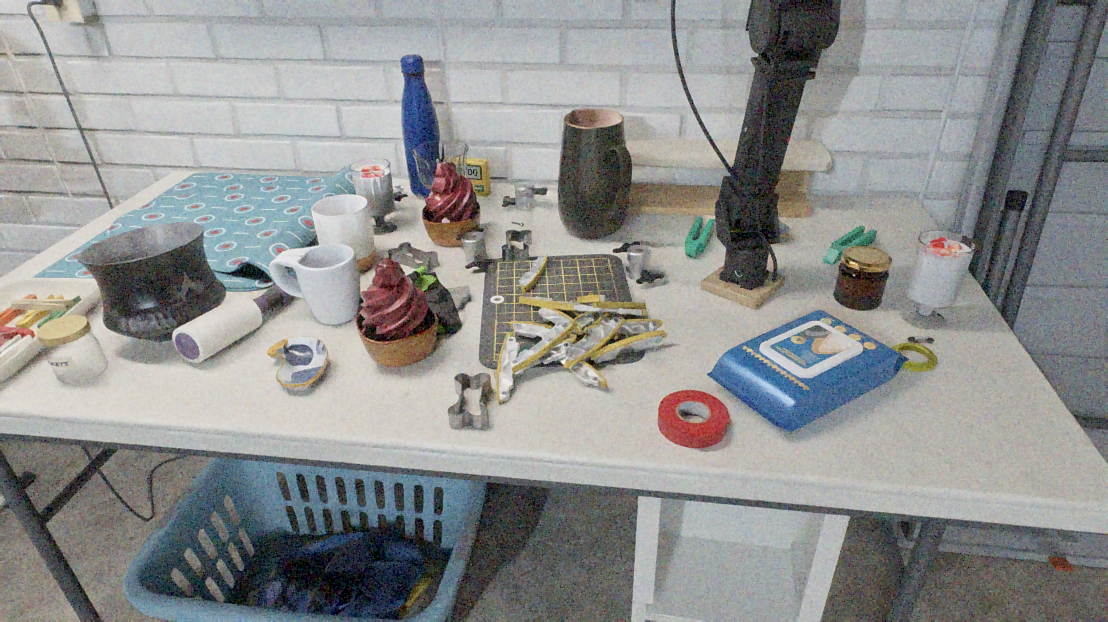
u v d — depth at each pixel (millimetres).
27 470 1820
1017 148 1204
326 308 979
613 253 1171
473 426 814
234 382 898
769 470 750
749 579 1260
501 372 878
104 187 1457
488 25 1301
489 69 1342
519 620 1429
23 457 1861
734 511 1288
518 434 805
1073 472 740
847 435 793
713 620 1194
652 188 1363
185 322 930
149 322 909
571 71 1321
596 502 1686
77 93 1494
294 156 1499
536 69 1331
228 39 1380
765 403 799
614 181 1147
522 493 1715
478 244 1125
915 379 875
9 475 1035
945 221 1371
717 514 1299
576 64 1313
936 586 1478
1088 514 713
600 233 1191
